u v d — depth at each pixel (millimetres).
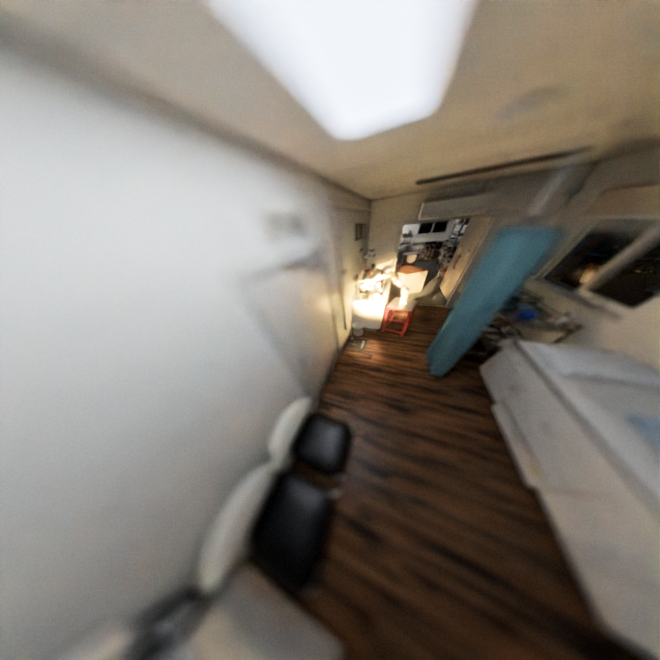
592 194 1696
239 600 809
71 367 325
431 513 1134
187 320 501
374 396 1933
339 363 2455
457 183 2033
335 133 575
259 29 245
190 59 286
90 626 423
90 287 329
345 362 2459
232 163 540
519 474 1249
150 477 487
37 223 270
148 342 426
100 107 303
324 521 918
